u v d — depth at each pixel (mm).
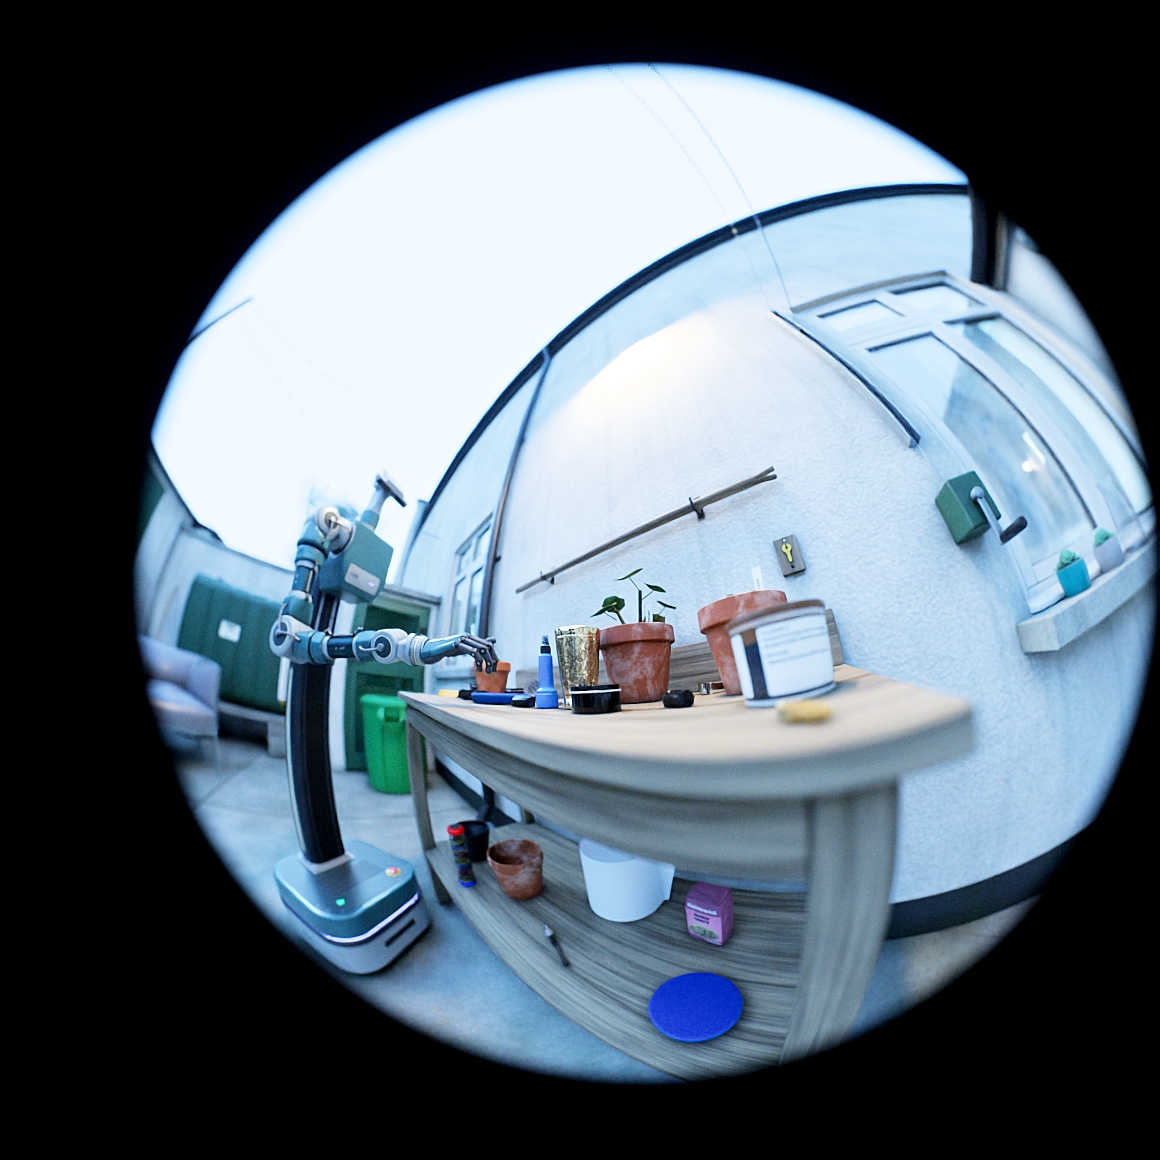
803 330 718
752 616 240
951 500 341
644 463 1035
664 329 1369
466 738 304
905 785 301
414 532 2792
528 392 2834
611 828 145
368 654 341
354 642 336
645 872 380
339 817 493
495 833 652
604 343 1896
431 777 1507
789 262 905
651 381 1213
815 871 71
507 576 1463
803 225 946
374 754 1057
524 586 1209
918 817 247
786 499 663
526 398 2751
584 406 1572
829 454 611
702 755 109
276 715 721
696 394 986
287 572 1360
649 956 190
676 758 115
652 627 538
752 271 1080
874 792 75
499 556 1590
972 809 167
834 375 636
